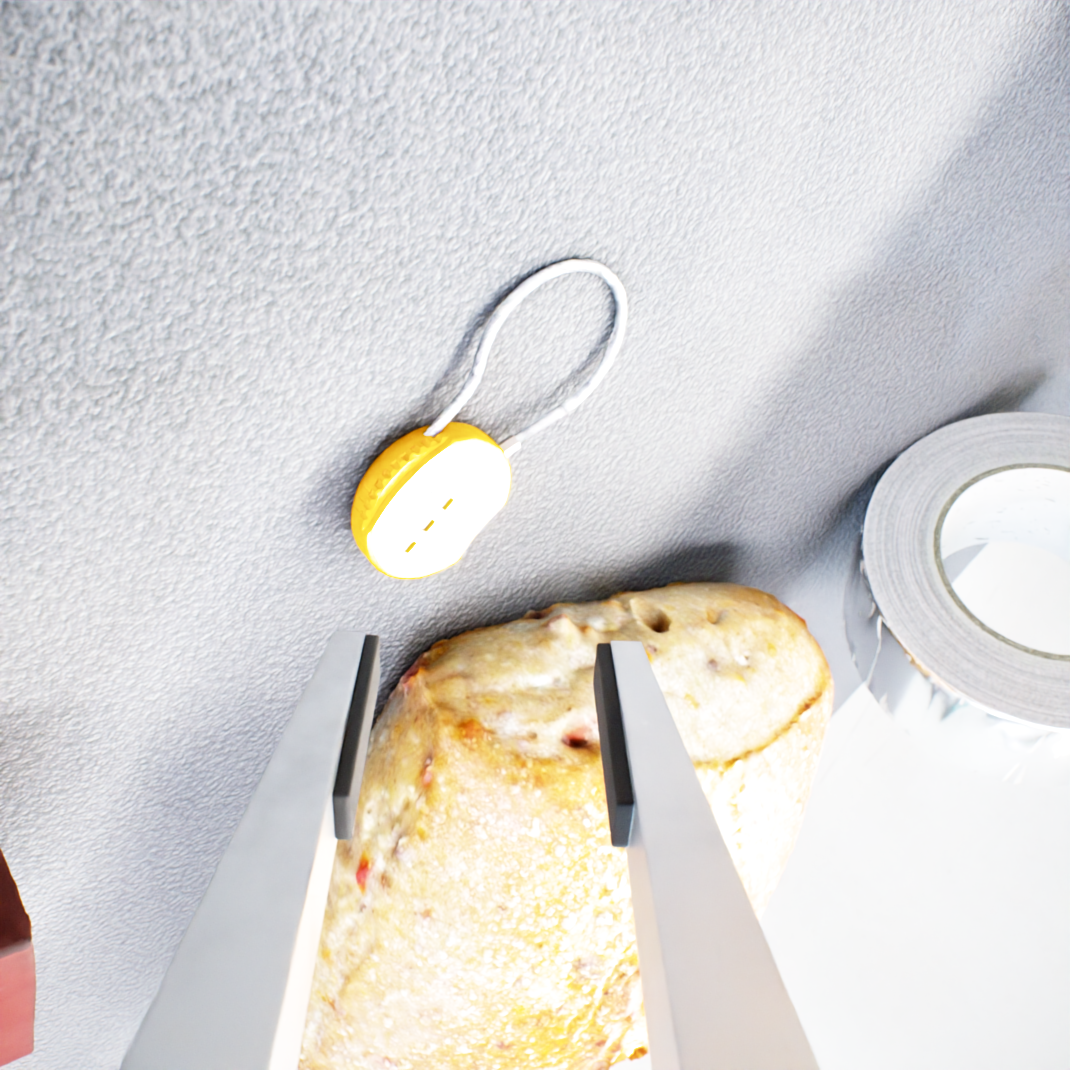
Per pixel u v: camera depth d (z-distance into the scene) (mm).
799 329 285
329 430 207
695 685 283
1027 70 263
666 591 315
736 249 244
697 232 231
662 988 95
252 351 182
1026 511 398
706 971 95
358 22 152
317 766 118
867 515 374
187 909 309
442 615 279
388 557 225
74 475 178
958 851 607
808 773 310
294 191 165
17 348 155
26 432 166
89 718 224
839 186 250
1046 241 340
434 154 176
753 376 288
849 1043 647
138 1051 84
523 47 171
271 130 156
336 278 182
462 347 213
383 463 215
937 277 312
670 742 126
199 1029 86
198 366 178
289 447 204
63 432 171
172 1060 83
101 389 169
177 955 93
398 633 272
